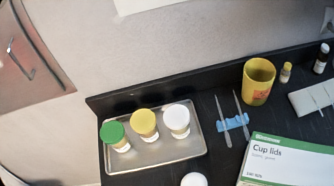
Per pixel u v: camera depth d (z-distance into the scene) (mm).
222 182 529
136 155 610
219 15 513
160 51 572
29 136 772
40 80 534
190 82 665
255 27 561
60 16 429
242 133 599
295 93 622
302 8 522
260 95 589
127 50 548
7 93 535
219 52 614
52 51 496
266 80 634
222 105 663
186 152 592
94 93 649
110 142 543
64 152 921
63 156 953
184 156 586
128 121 681
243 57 643
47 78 535
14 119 668
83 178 1235
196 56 610
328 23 564
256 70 633
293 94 622
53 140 823
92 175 1207
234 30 559
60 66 539
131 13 465
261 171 406
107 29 487
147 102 703
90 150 940
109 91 656
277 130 581
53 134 787
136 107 712
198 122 620
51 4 398
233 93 681
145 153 609
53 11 413
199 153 584
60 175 1157
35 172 1094
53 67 528
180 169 570
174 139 621
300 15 543
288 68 613
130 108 713
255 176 403
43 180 1219
